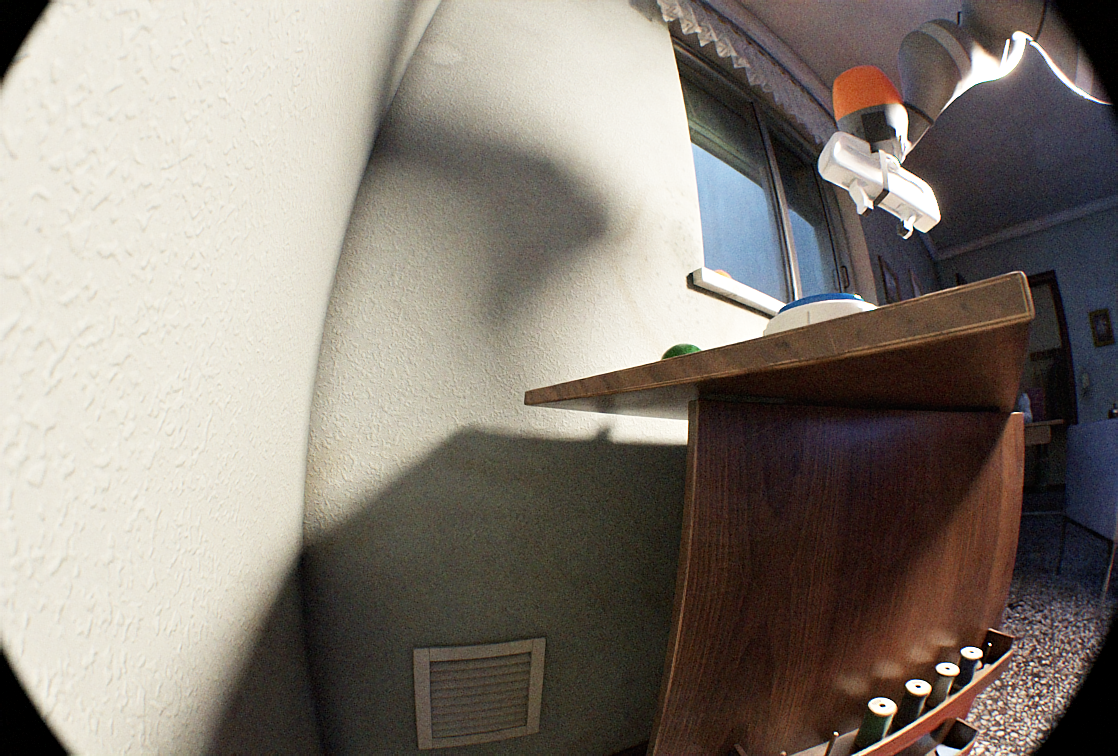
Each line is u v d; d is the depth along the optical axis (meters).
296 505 0.344
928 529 0.233
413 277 0.478
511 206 0.556
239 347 0.175
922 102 0.345
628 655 0.533
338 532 0.393
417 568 0.427
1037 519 1.232
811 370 0.155
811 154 1.489
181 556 0.105
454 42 0.555
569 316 0.572
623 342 0.608
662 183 0.715
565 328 0.566
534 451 0.518
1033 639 0.342
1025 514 1.440
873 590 0.223
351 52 0.219
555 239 0.581
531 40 0.635
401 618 0.405
